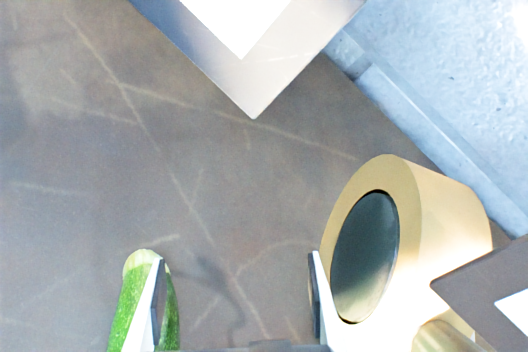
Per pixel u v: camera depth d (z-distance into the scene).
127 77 0.506
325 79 0.589
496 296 0.233
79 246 0.453
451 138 0.615
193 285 0.480
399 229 0.450
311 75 0.583
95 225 0.462
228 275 0.494
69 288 0.442
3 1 0.482
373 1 0.562
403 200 0.452
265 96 0.226
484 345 0.577
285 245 0.522
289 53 0.210
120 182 0.479
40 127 0.466
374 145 0.590
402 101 0.610
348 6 0.190
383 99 0.617
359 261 0.476
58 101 0.477
